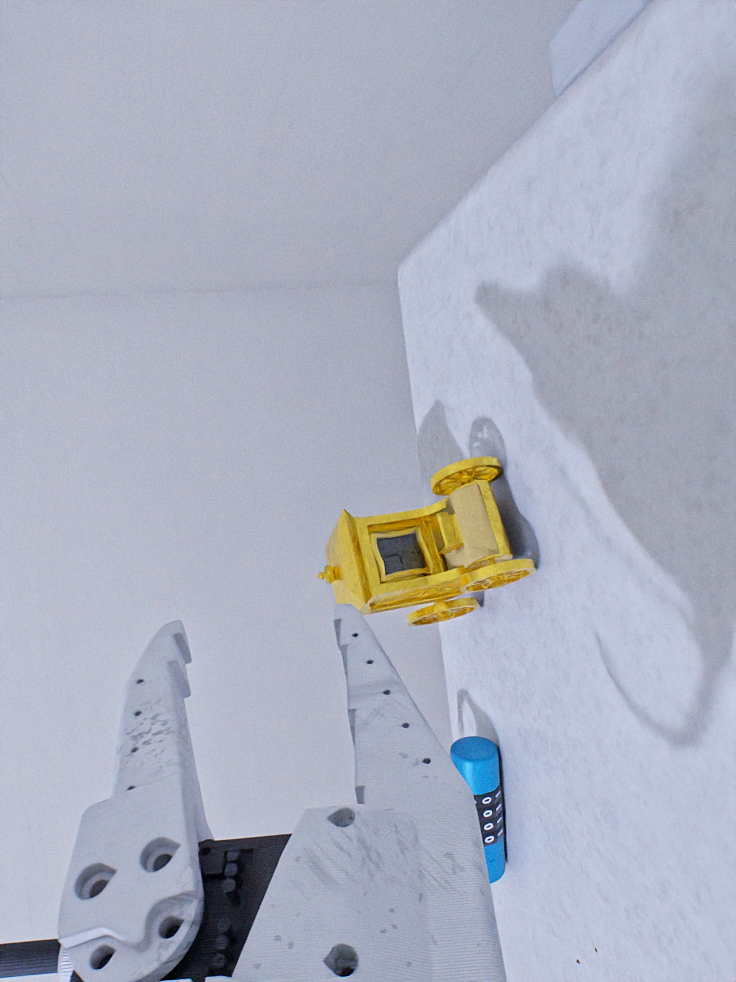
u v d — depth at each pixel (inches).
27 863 27.94
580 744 10.41
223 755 30.22
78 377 28.38
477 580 10.51
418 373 14.88
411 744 5.17
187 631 29.73
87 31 12.52
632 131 7.64
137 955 3.77
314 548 31.38
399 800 4.63
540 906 12.52
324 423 31.48
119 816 4.44
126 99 14.78
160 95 14.78
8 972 4.68
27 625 27.87
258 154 17.96
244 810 30.51
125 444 28.93
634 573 8.62
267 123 16.47
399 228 24.91
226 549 30.20
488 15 13.46
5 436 27.59
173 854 4.22
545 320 9.81
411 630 32.81
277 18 12.78
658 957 9.23
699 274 6.98
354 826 4.16
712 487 7.18
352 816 4.36
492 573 10.38
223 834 30.24
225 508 30.18
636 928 9.63
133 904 3.88
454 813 4.44
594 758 10.09
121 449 28.89
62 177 17.94
